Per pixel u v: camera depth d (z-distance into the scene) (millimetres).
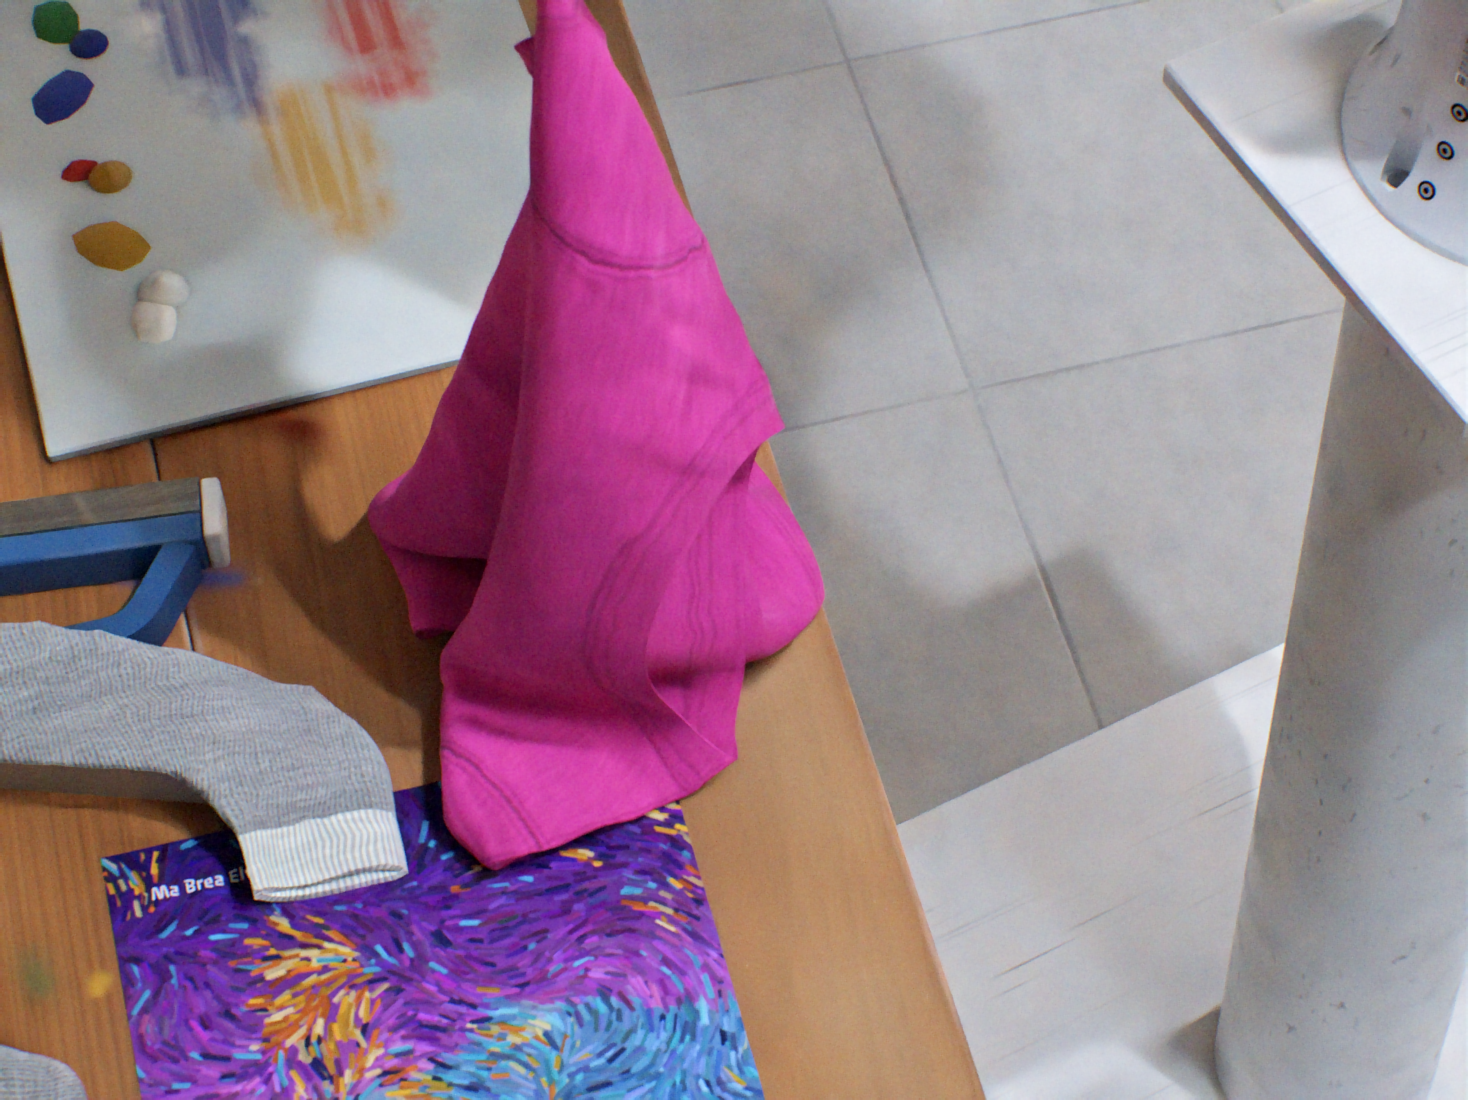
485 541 1273
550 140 1061
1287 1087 1985
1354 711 1679
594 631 1204
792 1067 1204
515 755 1262
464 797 1247
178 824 1270
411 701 1299
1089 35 2608
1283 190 1412
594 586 1184
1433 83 1357
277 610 1326
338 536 1346
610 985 1224
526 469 1149
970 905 2146
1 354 1406
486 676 1278
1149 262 2472
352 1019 1219
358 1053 1211
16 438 1380
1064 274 2468
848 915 1239
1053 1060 2080
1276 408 2390
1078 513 2341
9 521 1328
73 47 1497
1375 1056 1936
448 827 1251
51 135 1470
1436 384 1351
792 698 1295
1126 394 2401
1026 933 2133
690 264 1130
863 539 2333
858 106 2571
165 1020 1221
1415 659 1624
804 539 1332
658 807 1268
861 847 1256
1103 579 2308
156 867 1258
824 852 1255
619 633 1204
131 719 1262
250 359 1393
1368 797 1727
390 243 1428
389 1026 1217
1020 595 2302
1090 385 2407
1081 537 2329
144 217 1441
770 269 2478
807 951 1231
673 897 1245
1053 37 2608
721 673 1263
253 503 1357
